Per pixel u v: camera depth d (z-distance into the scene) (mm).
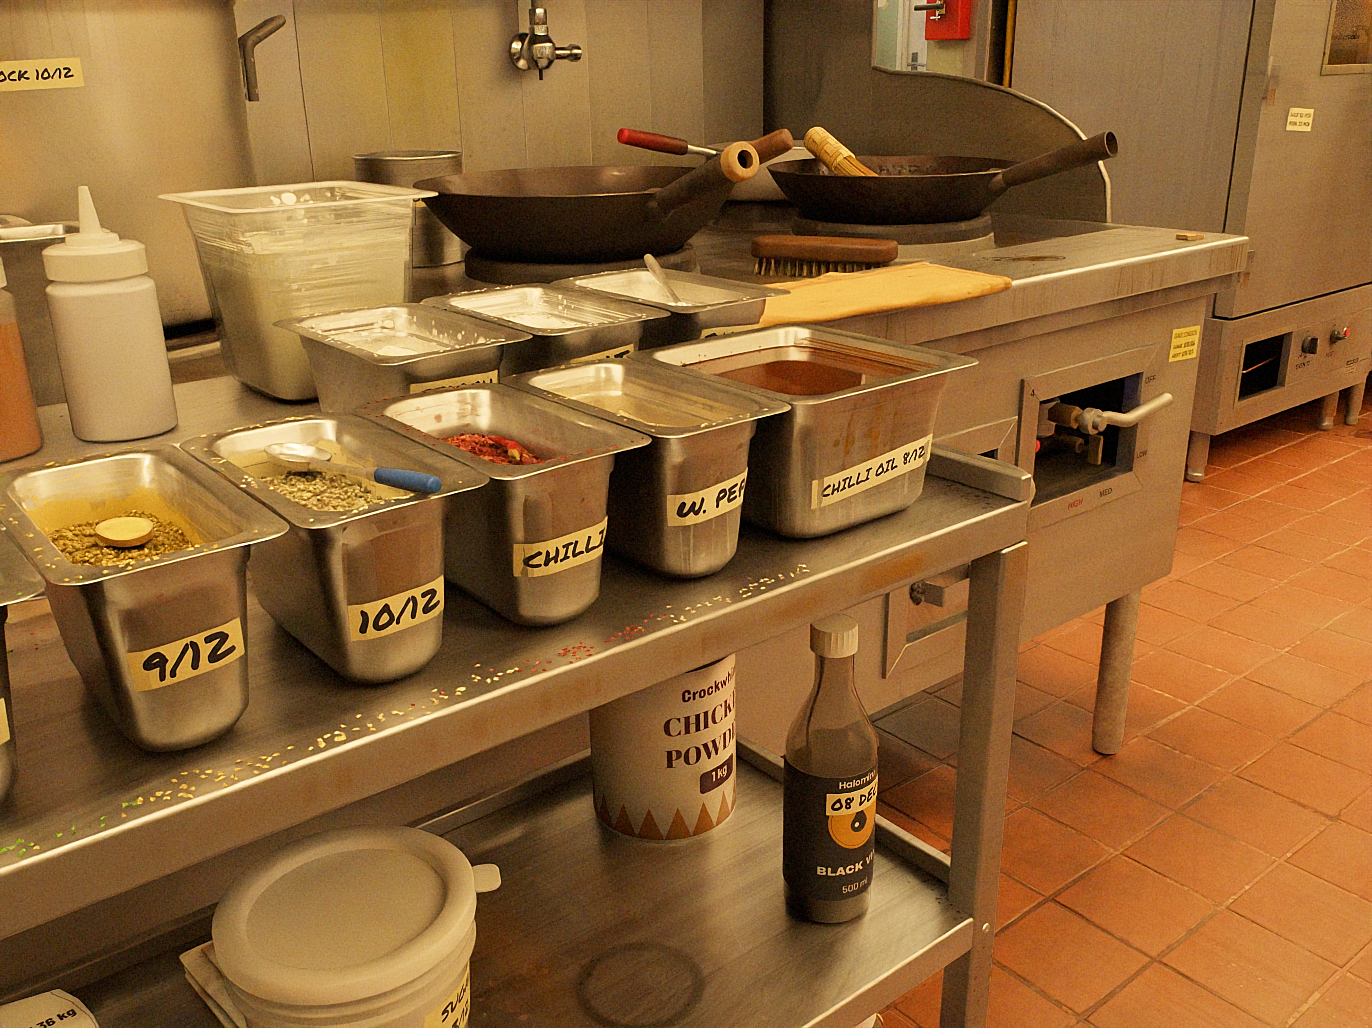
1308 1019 1434
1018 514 825
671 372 766
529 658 622
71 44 1077
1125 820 1812
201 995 854
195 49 1166
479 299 920
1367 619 2432
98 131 1107
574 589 644
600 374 793
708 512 684
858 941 907
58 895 481
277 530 518
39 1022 611
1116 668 1917
